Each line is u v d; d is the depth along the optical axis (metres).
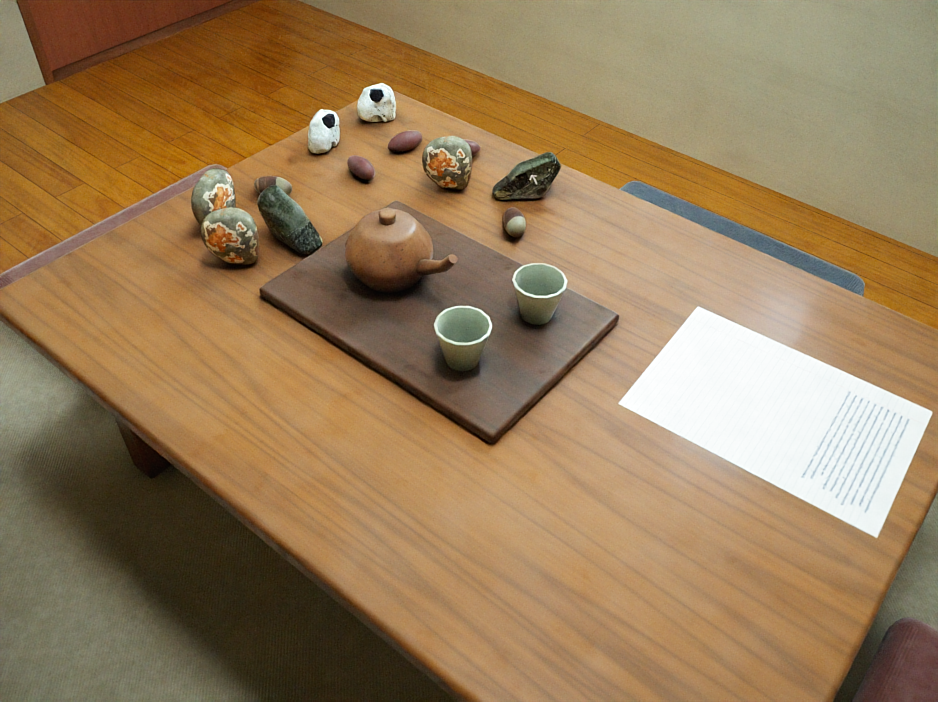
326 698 1.070
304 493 0.863
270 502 0.855
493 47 2.226
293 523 0.838
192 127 2.066
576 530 0.839
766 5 1.708
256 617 1.147
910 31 1.563
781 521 0.852
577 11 2.002
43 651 1.104
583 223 1.205
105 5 2.281
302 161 1.304
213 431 0.919
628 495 0.871
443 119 1.404
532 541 0.829
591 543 0.829
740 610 0.781
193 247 1.146
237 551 1.219
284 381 0.974
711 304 1.087
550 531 0.838
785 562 0.818
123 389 0.959
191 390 0.960
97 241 1.151
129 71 2.266
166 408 0.940
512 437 0.922
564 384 0.980
